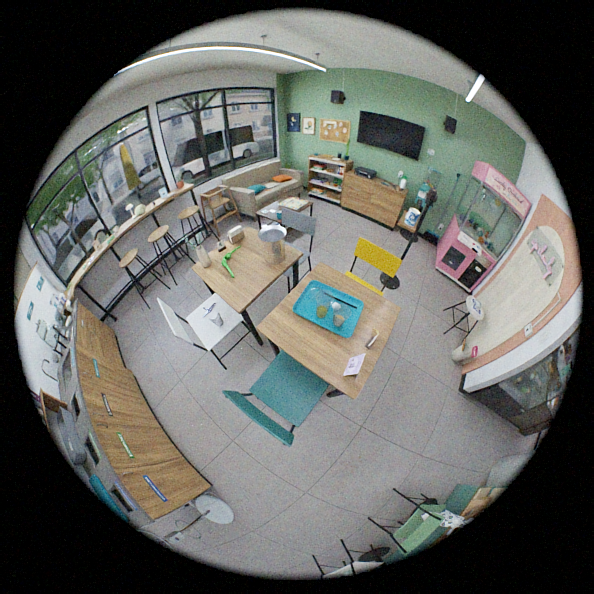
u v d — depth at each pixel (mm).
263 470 943
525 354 449
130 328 1657
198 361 1508
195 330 1227
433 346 1552
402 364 1476
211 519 456
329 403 1315
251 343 1644
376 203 2570
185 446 980
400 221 1388
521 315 631
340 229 2728
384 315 983
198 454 957
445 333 1606
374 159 2305
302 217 1508
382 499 659
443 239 2221
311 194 3412
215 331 1229
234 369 1487
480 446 645
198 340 1640
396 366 1471
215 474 858
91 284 1317
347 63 859
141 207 1468
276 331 936
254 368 1501
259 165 2838
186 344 1605
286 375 1057
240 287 1110
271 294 1981
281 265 1219
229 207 2942
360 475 880
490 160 839
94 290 1394
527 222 583
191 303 1908
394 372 1438
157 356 1490
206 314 1300
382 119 1595
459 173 1447
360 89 1337
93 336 953
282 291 2004
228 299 1056
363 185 2482
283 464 988
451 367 1376
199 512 494
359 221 2907
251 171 2704
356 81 1223
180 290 2025
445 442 888
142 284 2106
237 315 1312
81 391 353
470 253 1603
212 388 1365
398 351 1560
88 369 571
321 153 2808
